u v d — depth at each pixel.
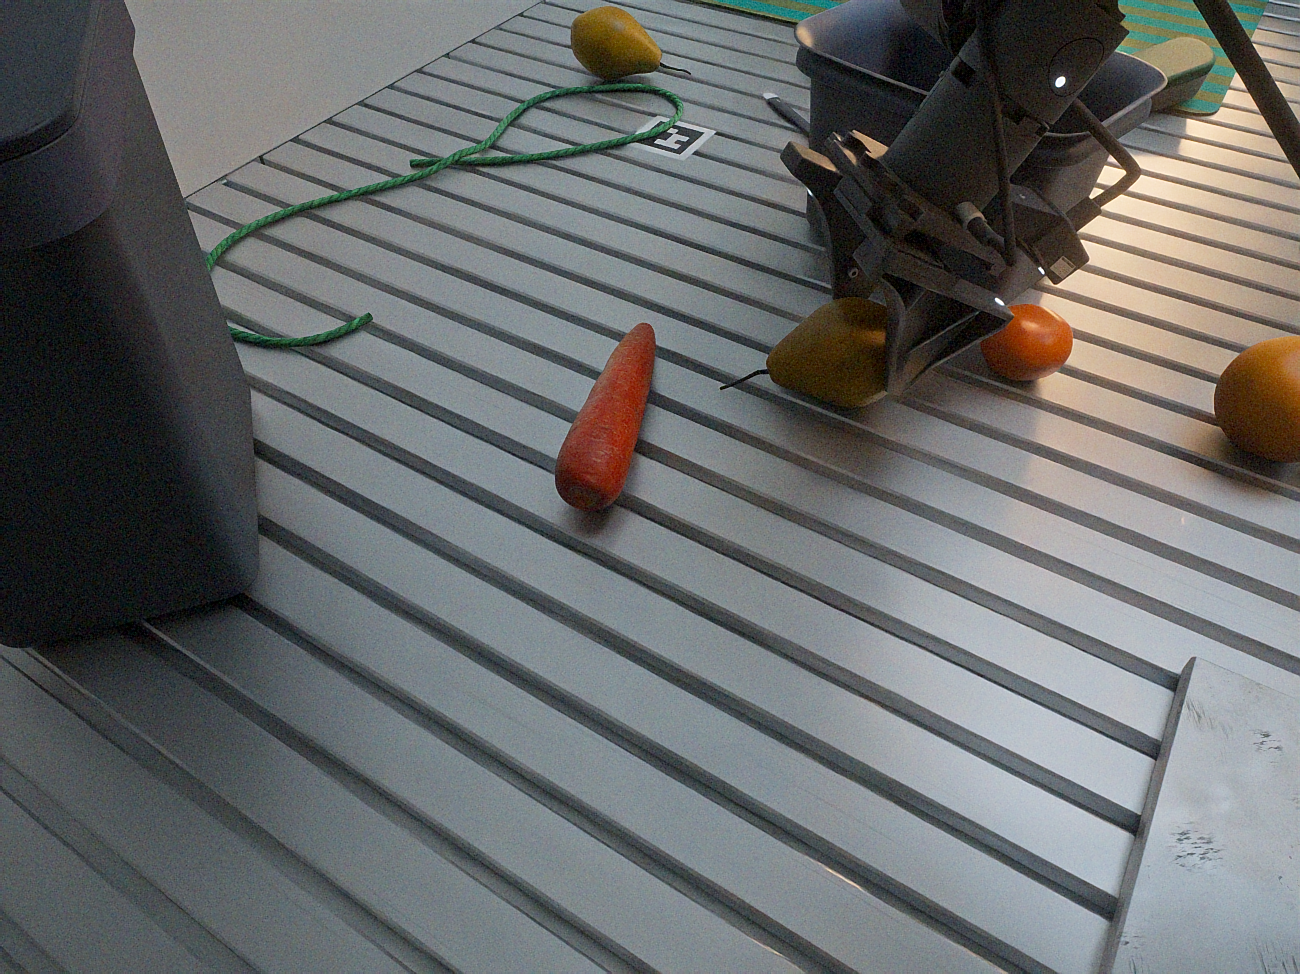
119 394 0.356
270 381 0.586
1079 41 0.406
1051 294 0.651
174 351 0.380
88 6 0.348
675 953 0.357
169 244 0.415
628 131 0.809
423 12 0.871
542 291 0.648
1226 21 0.297
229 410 0.477
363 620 0.463
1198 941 0.346
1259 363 0.503
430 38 0.891
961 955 0.356
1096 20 0.400
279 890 0.375
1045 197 0.510
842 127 0.622
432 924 0.365
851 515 0.507
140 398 0.362
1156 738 0.416
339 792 0.402
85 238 0.314
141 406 0.364
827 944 0.359
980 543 0.493
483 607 0.467
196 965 0.356
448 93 0.858
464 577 0.480
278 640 0.455
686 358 0.600
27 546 0.396
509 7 0.967
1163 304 0.633
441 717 0.428
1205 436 0.546
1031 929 0.362
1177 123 0.807
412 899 0.372
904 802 0.410
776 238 0.698
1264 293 0.640
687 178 0.757
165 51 0.678
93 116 0.317
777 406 0.566
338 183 0.750
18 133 0.280
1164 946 0.345
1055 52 0.409
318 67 0.796
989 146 0.435
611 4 0.999
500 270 0.666
